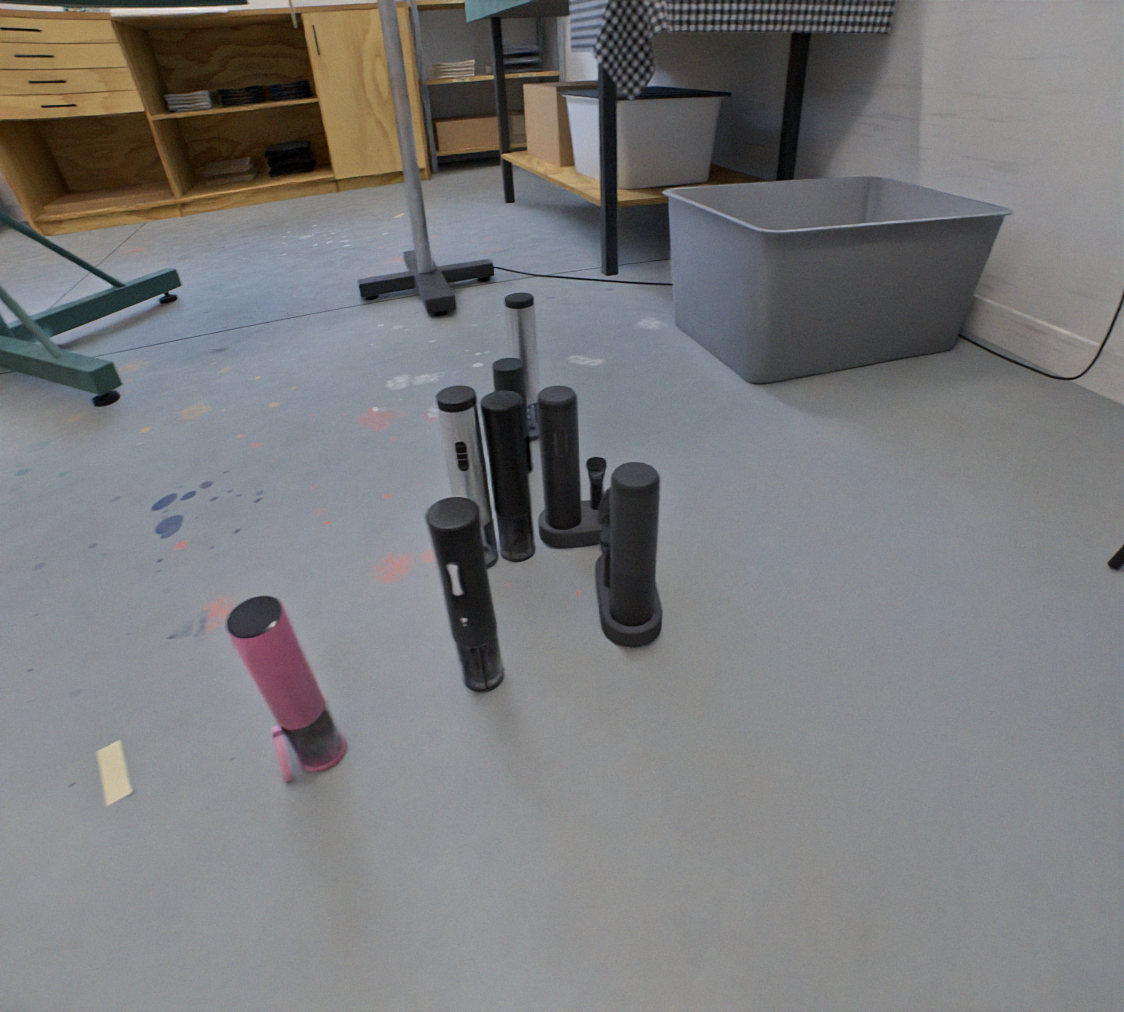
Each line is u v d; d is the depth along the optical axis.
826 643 0.756
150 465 1.155
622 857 0.565
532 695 0.718
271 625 0.531
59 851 0.578
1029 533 0.896
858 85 1.654
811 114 1.858
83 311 1.742
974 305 1.478
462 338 1.558
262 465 1.133
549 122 2.317
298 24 3.405
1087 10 1.123
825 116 1.804
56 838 0.588
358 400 1.319
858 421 1.172
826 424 1.167
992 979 0.469
